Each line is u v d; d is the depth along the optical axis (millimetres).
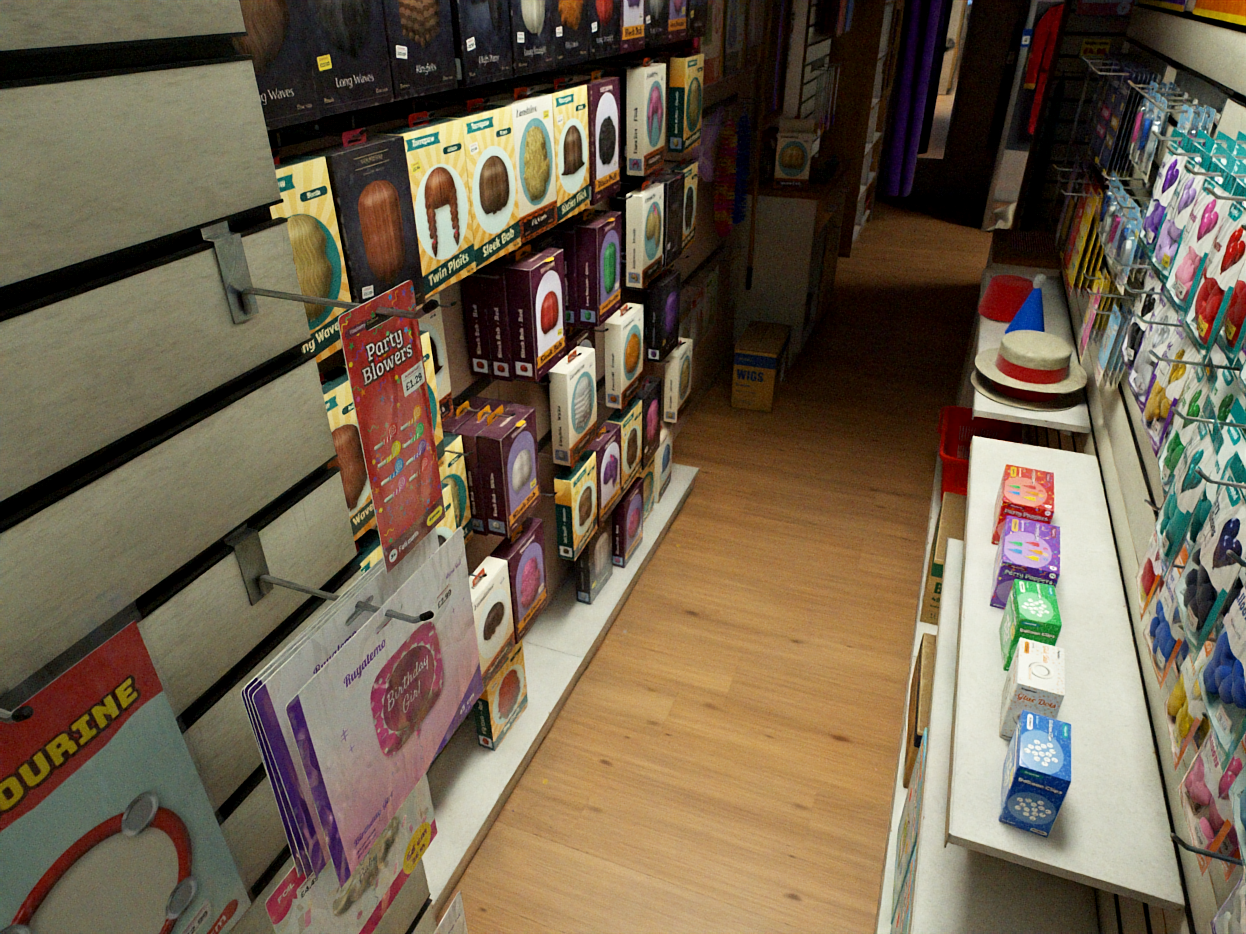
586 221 2013
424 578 607
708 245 3549
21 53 392
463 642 683
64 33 409
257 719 505
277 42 981
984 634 1387
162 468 512
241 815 640
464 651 687
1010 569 1399
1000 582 1417
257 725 507
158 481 511
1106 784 1131
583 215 2014
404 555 585
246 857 655
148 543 512
